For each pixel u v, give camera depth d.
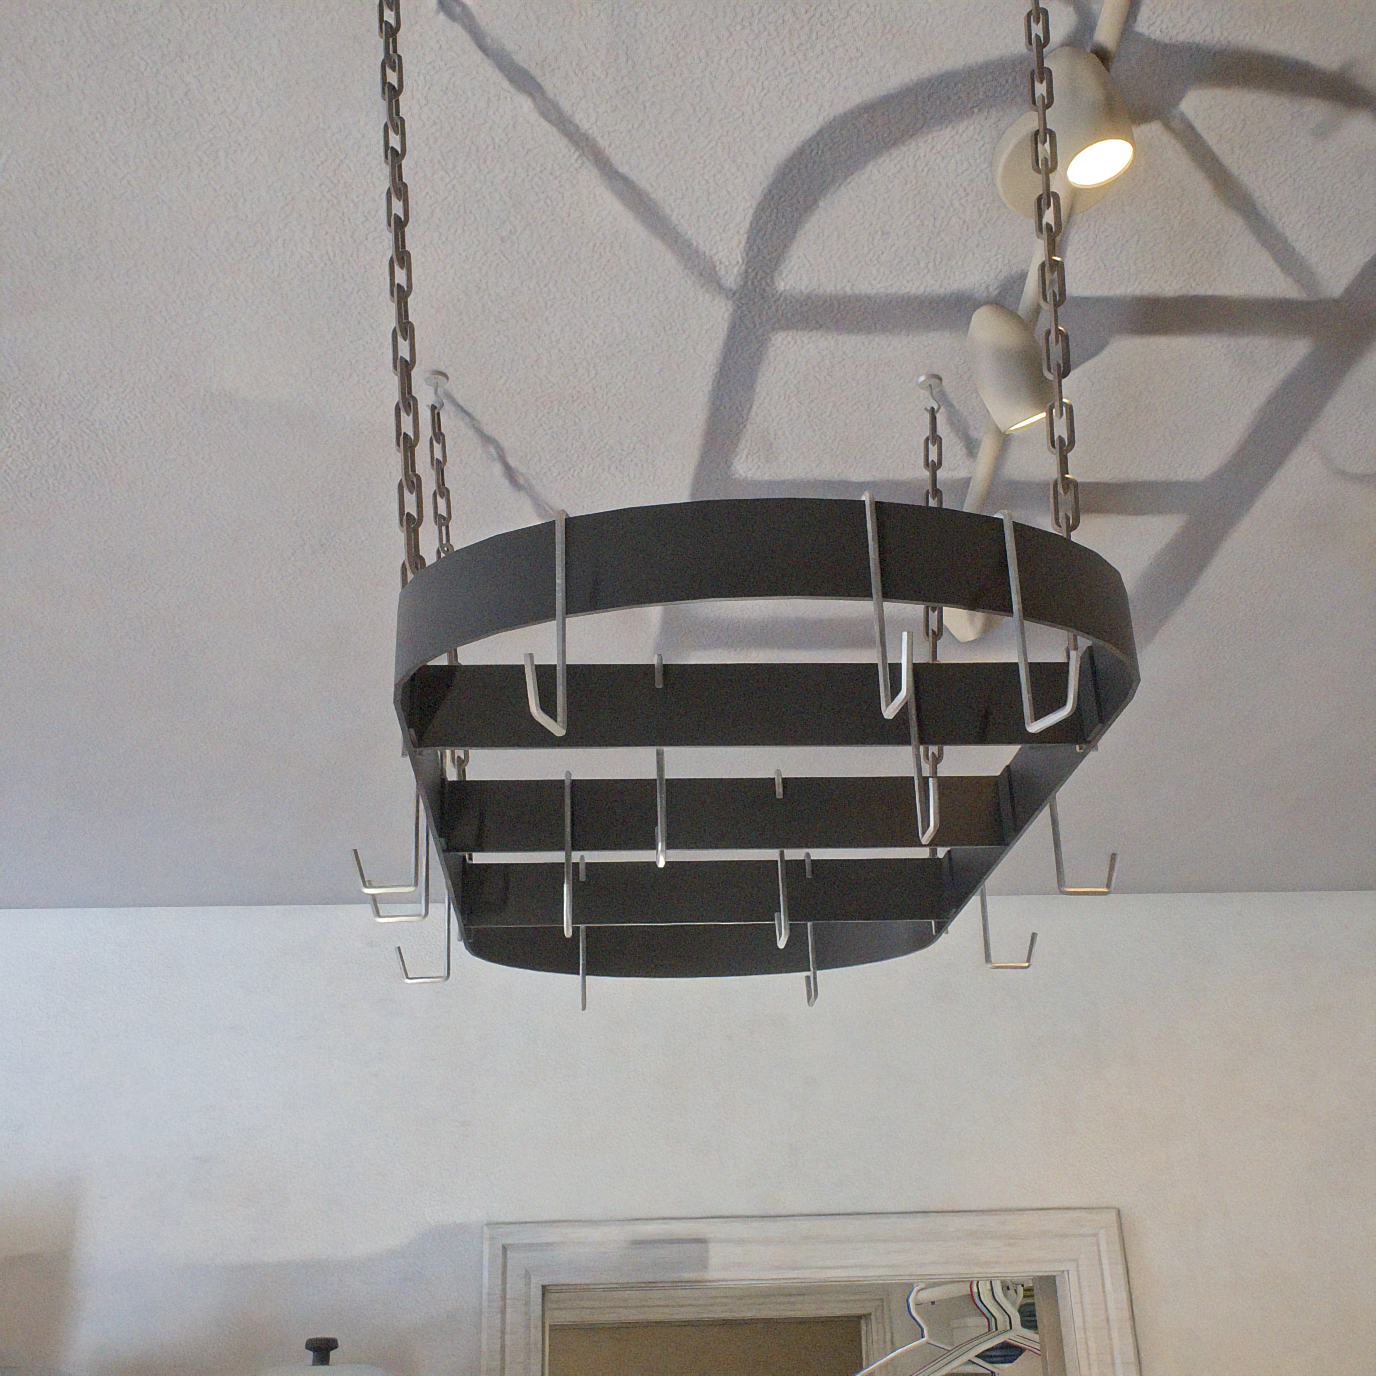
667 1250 2.338
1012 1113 2.458
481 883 1.376
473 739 0.976
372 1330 2.285
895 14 1.332
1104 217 1.509
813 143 1.430
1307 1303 2.369
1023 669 0.807
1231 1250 2.394
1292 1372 2.329
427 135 1.408
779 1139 2.423
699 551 0.805
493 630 0.821
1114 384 1.685
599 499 1.796
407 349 1.606
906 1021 2.506
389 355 1.612
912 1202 2.397
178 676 2.031
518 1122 2.412
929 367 1.655
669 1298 4.405
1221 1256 2.389
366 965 2.495
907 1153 2.425
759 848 1.180
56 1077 2.402
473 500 1.789
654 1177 2.391
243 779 2.229
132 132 1.393
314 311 1.562
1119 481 1.807
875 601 0.796
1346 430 1.755
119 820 2.303
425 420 1.687
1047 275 1.496
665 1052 2.466
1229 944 2.586
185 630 1.956
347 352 1.606
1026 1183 2.417
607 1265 2.327
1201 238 1.534
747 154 1.437
